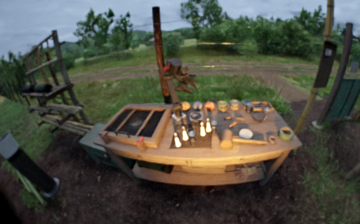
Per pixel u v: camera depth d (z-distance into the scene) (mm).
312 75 4919
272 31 9962
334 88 1321
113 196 698
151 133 707
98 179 807
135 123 829
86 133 1064
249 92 3123
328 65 907
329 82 3942
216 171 934
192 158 585
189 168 920
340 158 942
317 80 984
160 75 1224
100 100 2668
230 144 620
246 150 625
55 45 672
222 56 9128
